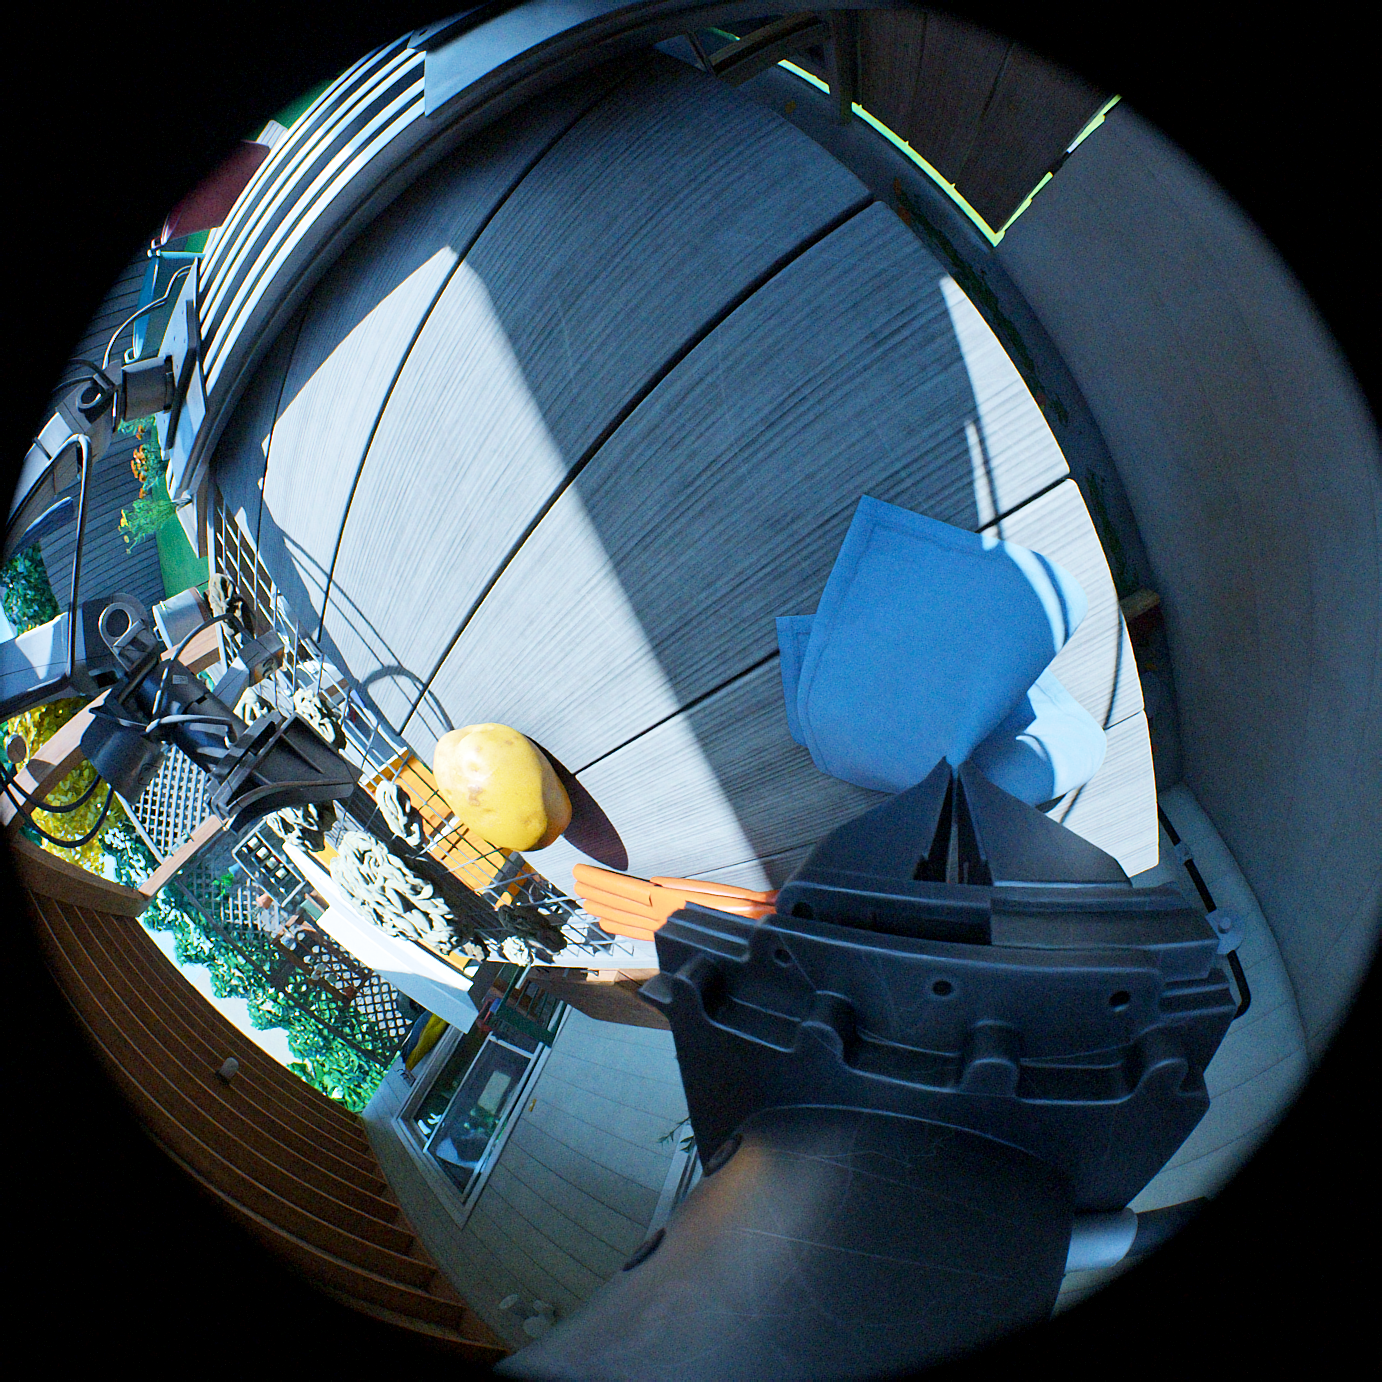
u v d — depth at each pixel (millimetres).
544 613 238
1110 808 196
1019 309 556
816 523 171
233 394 195
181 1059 743
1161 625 765
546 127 90
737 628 209
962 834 90
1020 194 317
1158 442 459
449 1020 1297
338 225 110
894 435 144
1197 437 352
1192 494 437
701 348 145
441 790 259
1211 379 252
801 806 262
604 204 115
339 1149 1330
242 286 113
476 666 281
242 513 285
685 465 173
